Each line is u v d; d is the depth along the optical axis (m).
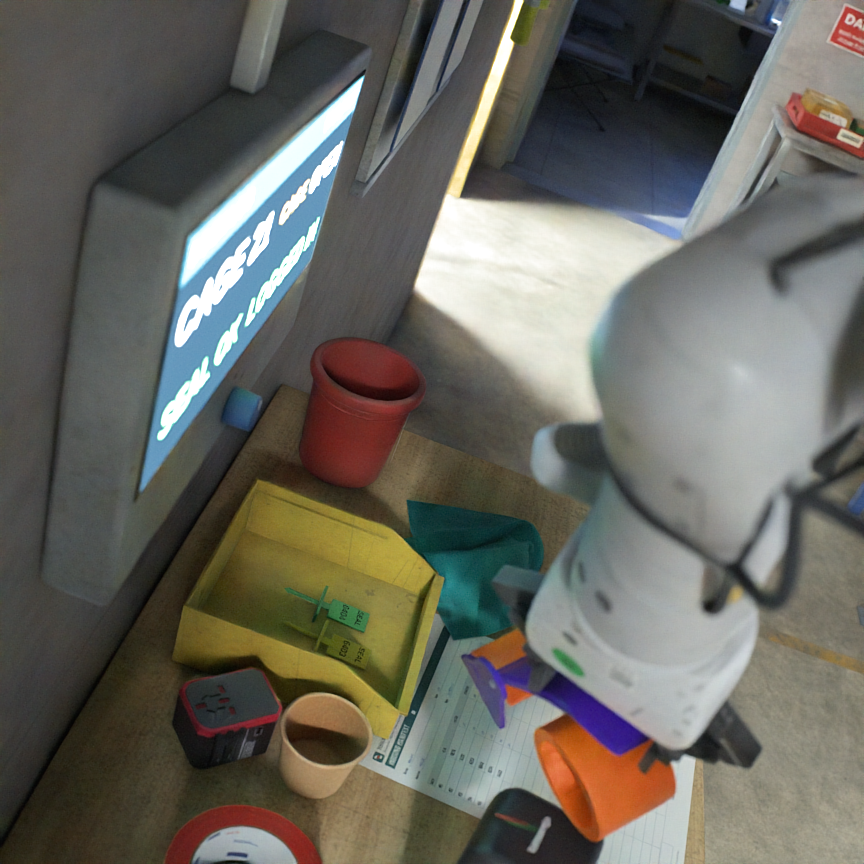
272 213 0.632
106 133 0.446
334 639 0.940
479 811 0.849
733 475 0.260
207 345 0.594
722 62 7.333
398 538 1.001
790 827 2.159
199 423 0.660
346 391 1.055
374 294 2.147
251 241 0.605
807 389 0.250
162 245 0.458
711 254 0.261
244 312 0.663
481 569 1.063
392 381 1.159
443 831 0.823
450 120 2.381
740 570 0.301
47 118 0.383
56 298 0.463
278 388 1.282
